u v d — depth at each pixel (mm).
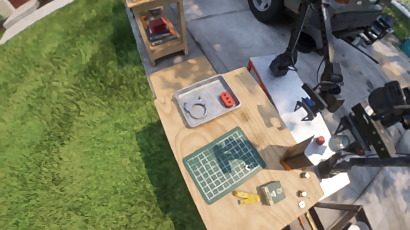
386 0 1114
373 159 459
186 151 650
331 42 487
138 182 1208
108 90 1572
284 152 644
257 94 766
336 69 485
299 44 1770
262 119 710
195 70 1683
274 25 2101
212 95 757
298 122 820
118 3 2430
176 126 696
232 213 549
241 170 615
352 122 301
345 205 467
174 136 677
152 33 1556
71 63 1793
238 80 800
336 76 488
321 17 489
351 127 308
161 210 1111
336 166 559
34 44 2124
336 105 494
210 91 766
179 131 686
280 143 662
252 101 749
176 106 737
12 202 1022
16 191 1070
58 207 1054
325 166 657
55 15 2563
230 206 560
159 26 1507
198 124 662
